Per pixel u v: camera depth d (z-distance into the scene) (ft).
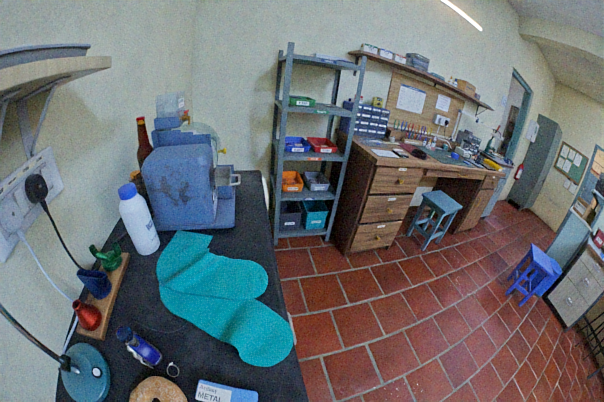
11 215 0.269
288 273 4.387
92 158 1.021
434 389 2.183
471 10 3.200
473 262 4.967
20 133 0.319
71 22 0.382
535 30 2.572
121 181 1.470
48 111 0.497
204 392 0.554
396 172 3.749
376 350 2.995
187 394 0.571
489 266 4.792
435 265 4.856
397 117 5.028
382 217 4.363
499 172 4.723
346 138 4.405
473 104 5.256
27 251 0.388
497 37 3.728
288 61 2.860
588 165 4.031
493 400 1.544
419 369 2.583
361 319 3.556
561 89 4.855
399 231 6.021
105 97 1.055
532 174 7.500
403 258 5.046
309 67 3.966
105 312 0.722
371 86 4.463
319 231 5.175
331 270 4.571
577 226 2.526
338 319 3.543
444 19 3.472
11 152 0.277
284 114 3.361
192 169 1.199
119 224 1.366
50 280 0.485
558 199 6.818
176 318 0.885
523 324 2.818
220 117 4.163
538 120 6.398
